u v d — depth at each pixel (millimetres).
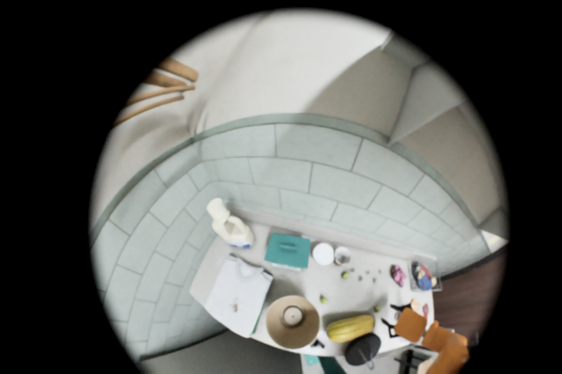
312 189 297
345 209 321
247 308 272
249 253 425
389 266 413
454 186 91
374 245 410
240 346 430
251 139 203
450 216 147
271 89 105
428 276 312
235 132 187
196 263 352
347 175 231
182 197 243
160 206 161
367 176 212
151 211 130
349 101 103
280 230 503
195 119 136
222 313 244
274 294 341
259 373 246
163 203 170
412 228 274
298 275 390
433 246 284
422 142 91
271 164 259
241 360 298
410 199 202
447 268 376
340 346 229
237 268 352
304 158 227
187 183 249
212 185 379
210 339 334
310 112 140
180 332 172
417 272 352
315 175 258
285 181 297
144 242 110
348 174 228
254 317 256
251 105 133
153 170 104
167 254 201
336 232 411
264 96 117
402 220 267
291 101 125
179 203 236
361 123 129
